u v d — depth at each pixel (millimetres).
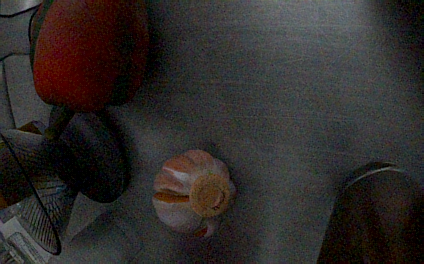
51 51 97
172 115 169
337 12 107
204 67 148
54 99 108
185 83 157
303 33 119
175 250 225
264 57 132
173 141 177
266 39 128
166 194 139
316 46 119
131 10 116
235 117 152
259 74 137
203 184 134
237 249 192
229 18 131
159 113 173
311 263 169
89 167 188
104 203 245
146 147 189
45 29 96
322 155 138
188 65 152
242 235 184
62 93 105
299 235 164
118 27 111
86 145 189
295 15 117
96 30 102
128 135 193
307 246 164
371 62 109
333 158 136
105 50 109
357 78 115
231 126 155
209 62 146
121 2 107
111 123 196
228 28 134
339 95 122
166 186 135
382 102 113
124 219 240
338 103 124
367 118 119
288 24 120
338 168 136
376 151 123
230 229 186
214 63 145
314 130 135
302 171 146
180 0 138
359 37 107
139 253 257
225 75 145
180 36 147
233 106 150
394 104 110
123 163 193
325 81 123
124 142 198
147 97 172
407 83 102
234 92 147
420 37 90
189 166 140
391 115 112
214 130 161
